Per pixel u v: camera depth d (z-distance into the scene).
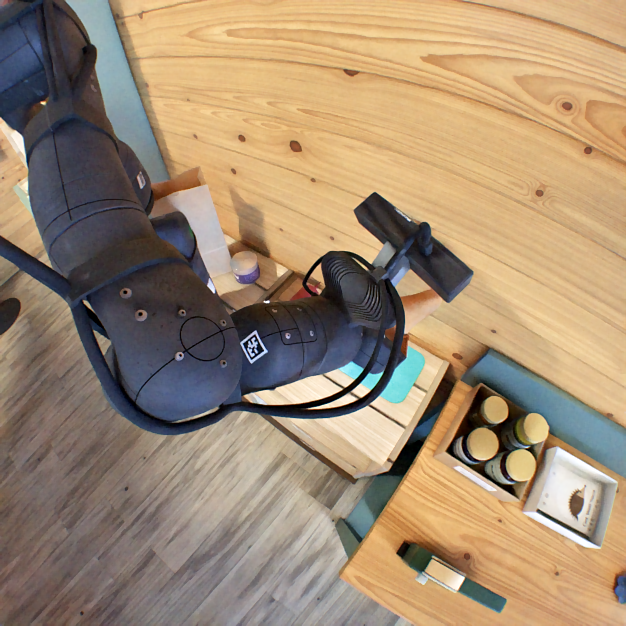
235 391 0.205
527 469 0.471
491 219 0.407
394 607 0.430
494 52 0.253
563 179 0.299
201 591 1.028
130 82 0.676
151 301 0.139
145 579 1.039
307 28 0.357
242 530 1.204
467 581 0.398
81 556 1.066
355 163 0.495
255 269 0.834
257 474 1.363
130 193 0.170
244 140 0.620
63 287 0.120
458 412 0.647
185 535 1.180
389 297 0.255
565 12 0.181
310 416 0.206
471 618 0.398
